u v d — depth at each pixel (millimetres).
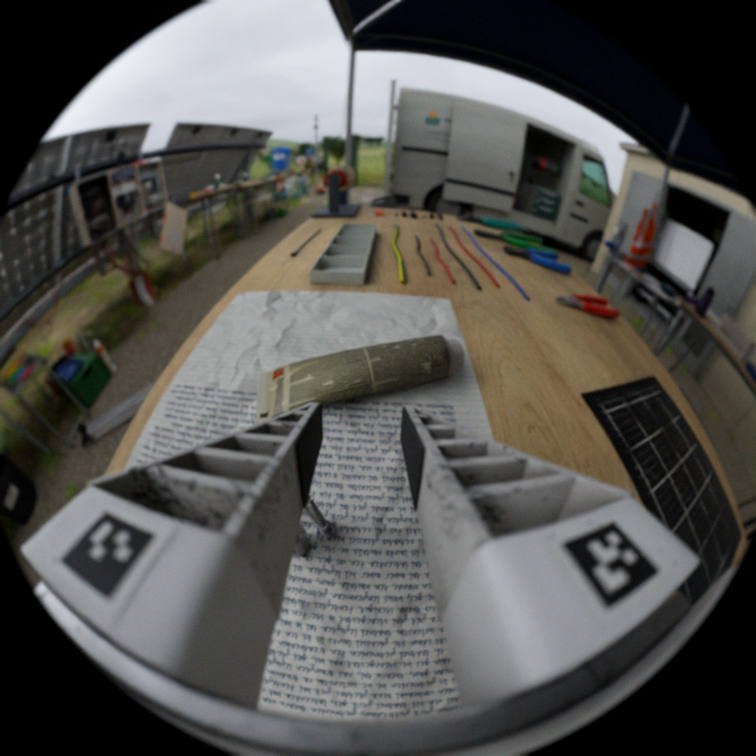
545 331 304
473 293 359
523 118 2407
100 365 1078
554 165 3017
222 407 192
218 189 2156
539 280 442
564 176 3116
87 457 768
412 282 368
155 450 154
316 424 90
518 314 328
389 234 557
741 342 431
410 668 76
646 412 203
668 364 1695
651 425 189
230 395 202
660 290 1233
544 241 4548
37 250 687
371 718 50
